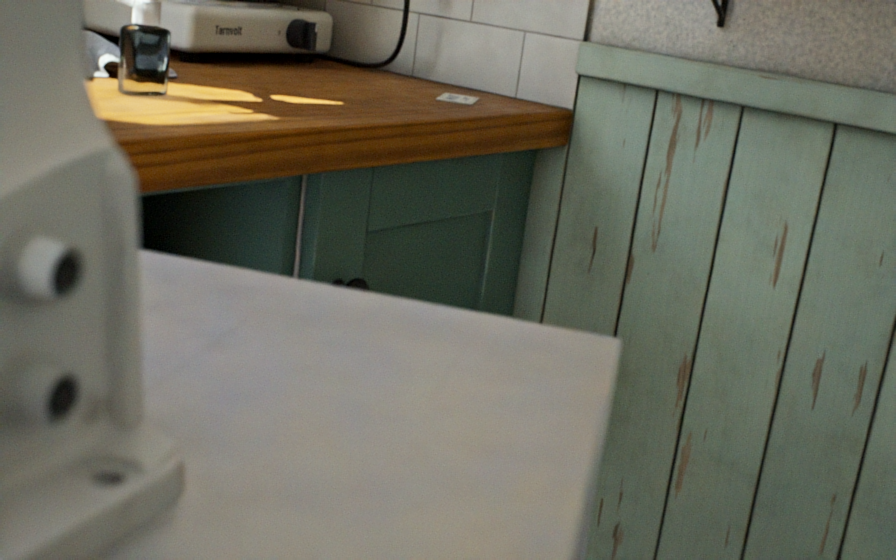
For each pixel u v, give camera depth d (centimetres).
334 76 129.3
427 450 34.3
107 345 29.7
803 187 112.1
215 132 85.8
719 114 116.2
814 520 116.5
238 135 87.2
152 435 30.7
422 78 137.7
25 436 27.4
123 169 28.1
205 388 36.7
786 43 111.8
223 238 107.6
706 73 114.8
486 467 33.6
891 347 109.4
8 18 25.6
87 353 29.0
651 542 128.3
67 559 25.8
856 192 109.2
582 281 128.6
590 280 128.0
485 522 30.4
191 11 121.3
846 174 109.5
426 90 127.2
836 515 115.1
